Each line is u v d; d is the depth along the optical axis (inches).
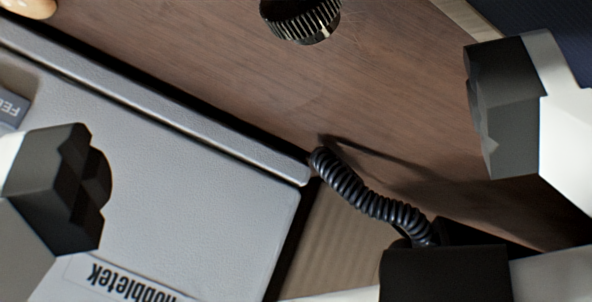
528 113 3.87
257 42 9.24
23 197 4.04
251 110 12.38
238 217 12.48
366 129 10.91
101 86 12.24
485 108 3.86
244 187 12.69
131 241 11.63
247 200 12.64
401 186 13.38
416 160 11.44
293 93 10.62
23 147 4.35
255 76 10.56
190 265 11.90
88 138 4.63
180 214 12.09
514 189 10.95
